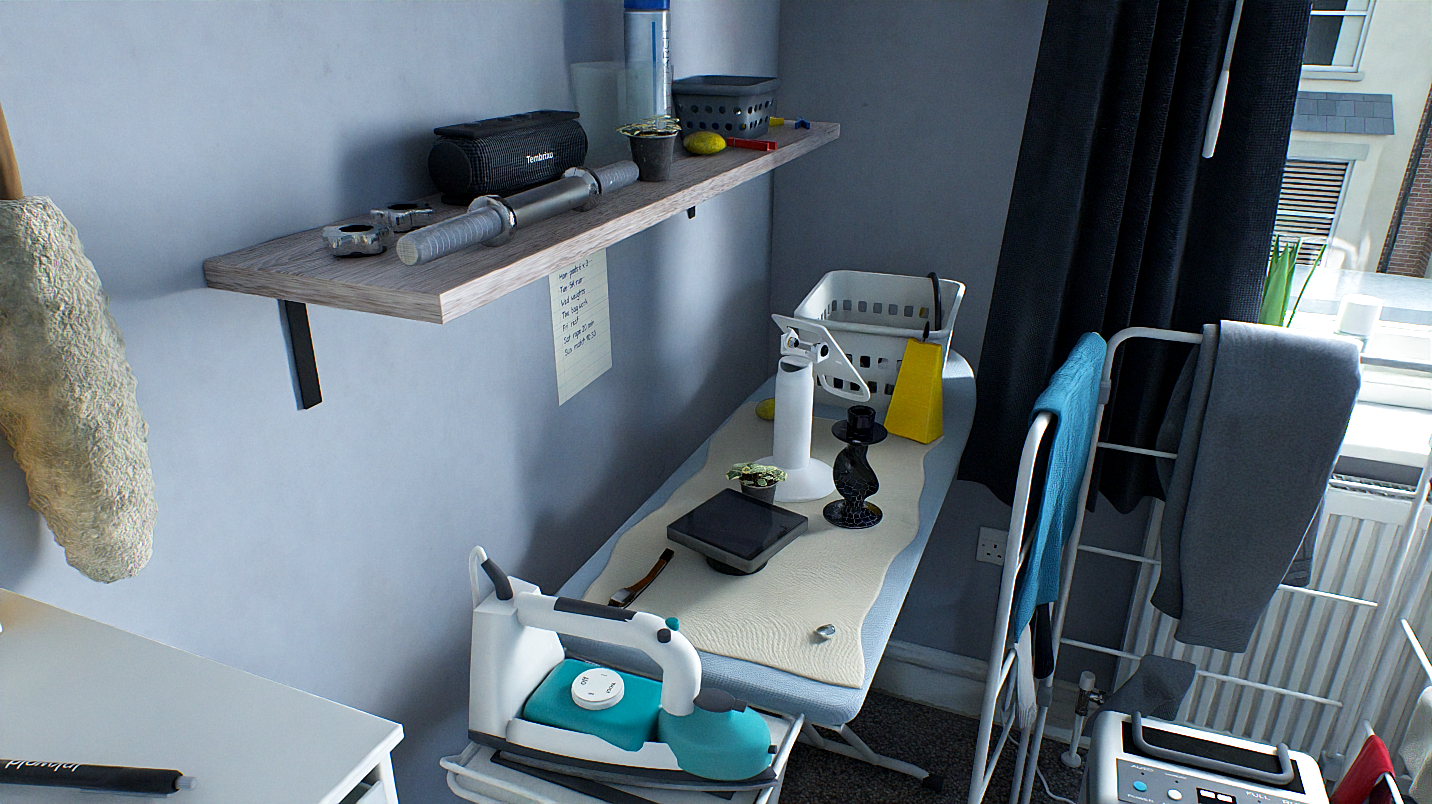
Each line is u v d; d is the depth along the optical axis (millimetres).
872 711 2214
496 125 908
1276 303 1576
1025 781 1897
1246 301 1488
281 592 858
